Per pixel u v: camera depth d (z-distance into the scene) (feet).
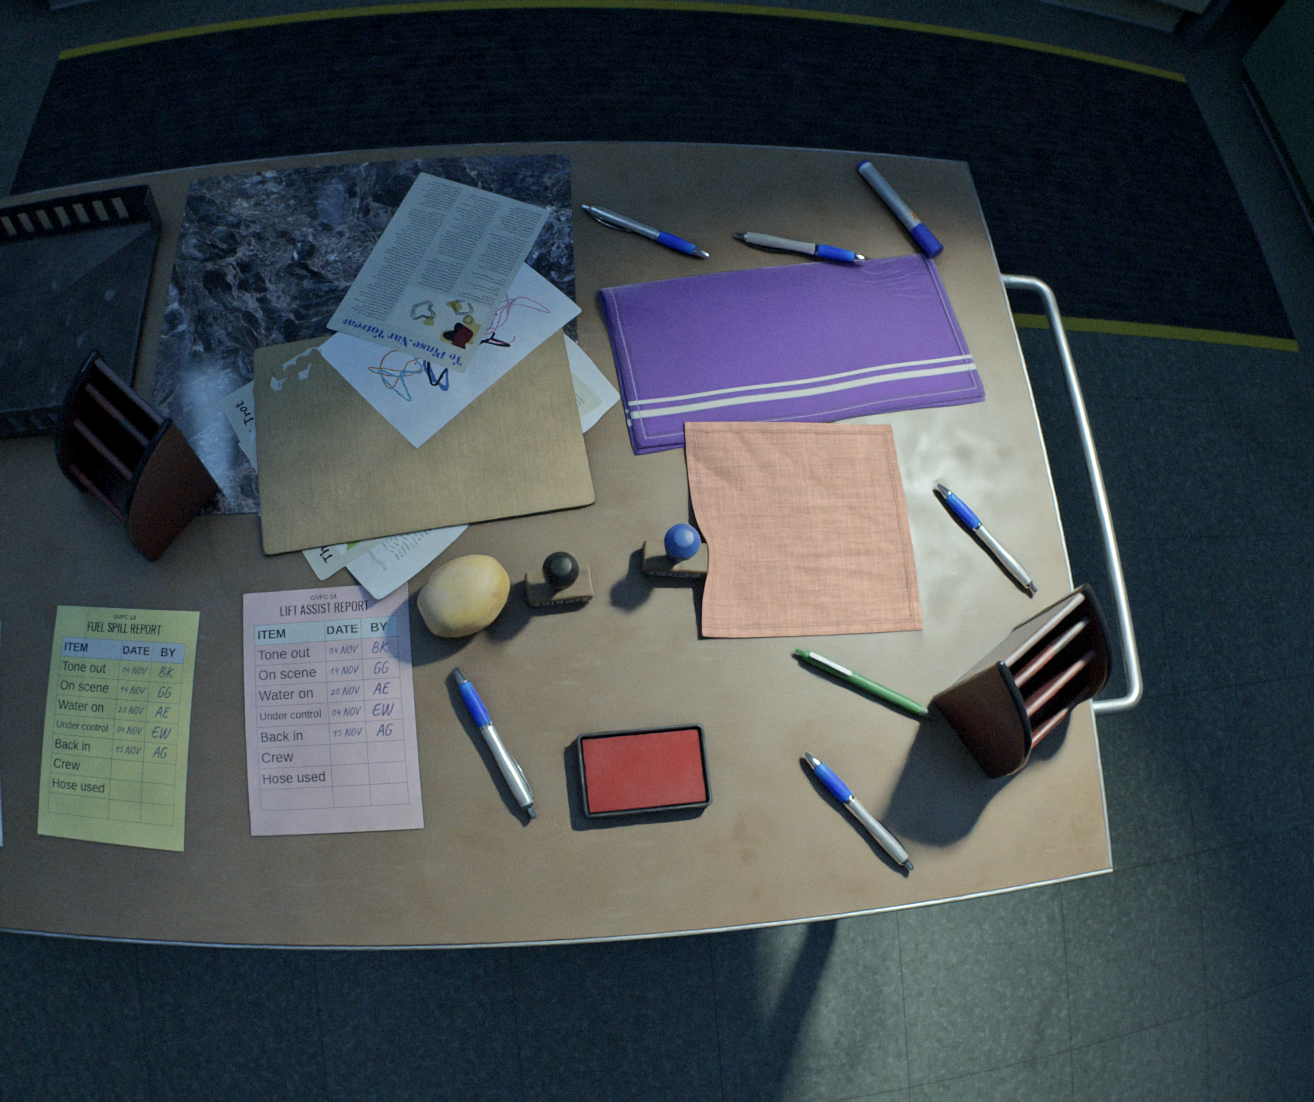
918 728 2.876
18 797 2.484
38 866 2.433
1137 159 7.027
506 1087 4.568
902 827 2.781
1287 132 6.990
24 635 2.630
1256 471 6.237
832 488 3.071
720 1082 4.695
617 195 3.325
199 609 2.731
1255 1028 5.028
